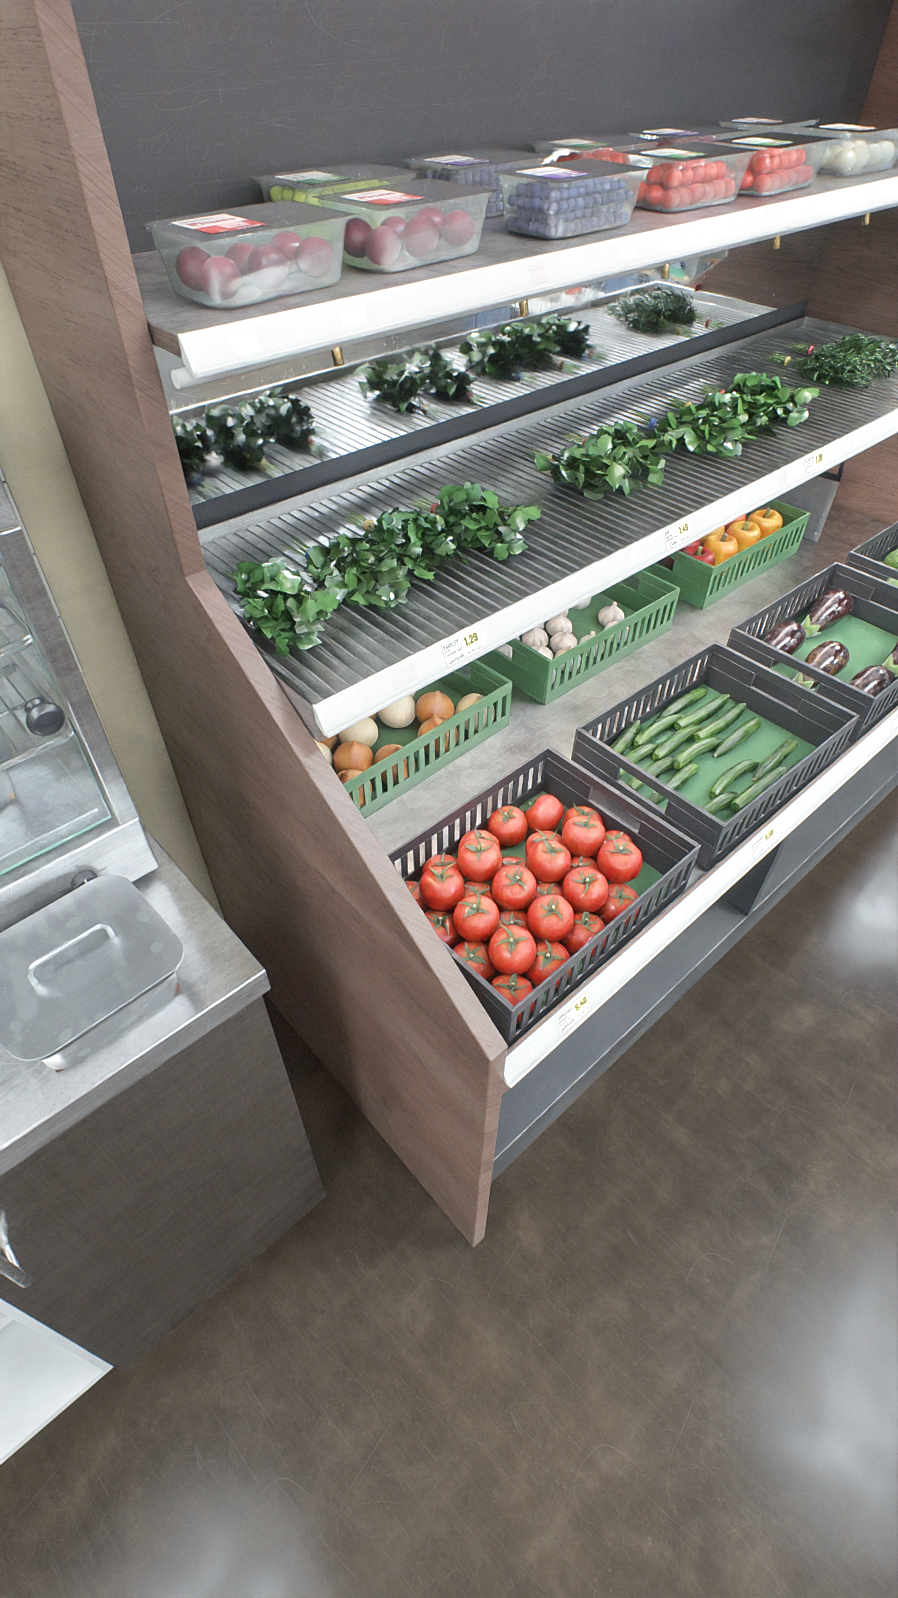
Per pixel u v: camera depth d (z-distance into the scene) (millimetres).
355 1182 1546
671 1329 1377
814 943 1940
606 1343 1362
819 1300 1408
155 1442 1268
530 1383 1323
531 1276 1433
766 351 1790
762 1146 1597
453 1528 1197
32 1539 1188
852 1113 1644
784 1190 1538
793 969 1888
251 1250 1328
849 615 1761
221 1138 1046
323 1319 1386
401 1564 1170
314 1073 1703
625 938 1139
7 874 811
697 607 1793
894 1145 1599
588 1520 1204
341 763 1348
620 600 1787
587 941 1098
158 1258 1112
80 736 771
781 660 1499
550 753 1302
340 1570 1165
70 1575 1161
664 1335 1371
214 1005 819
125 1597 1145
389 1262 1449
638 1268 1443
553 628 1680
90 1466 1247
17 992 752
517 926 1071
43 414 998
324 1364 1340
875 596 1767
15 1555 1175
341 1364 1341
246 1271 1438
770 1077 1699
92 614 1185
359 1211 1509
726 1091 1677
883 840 2178
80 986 757
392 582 1043
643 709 1466
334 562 1080
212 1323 1381
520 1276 1433
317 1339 1365
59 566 1114
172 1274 1171
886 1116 1640
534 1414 1294
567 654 1494
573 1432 1278
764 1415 1294
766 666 1530
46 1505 1214
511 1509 1213
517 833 1251
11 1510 1210
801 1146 1597
